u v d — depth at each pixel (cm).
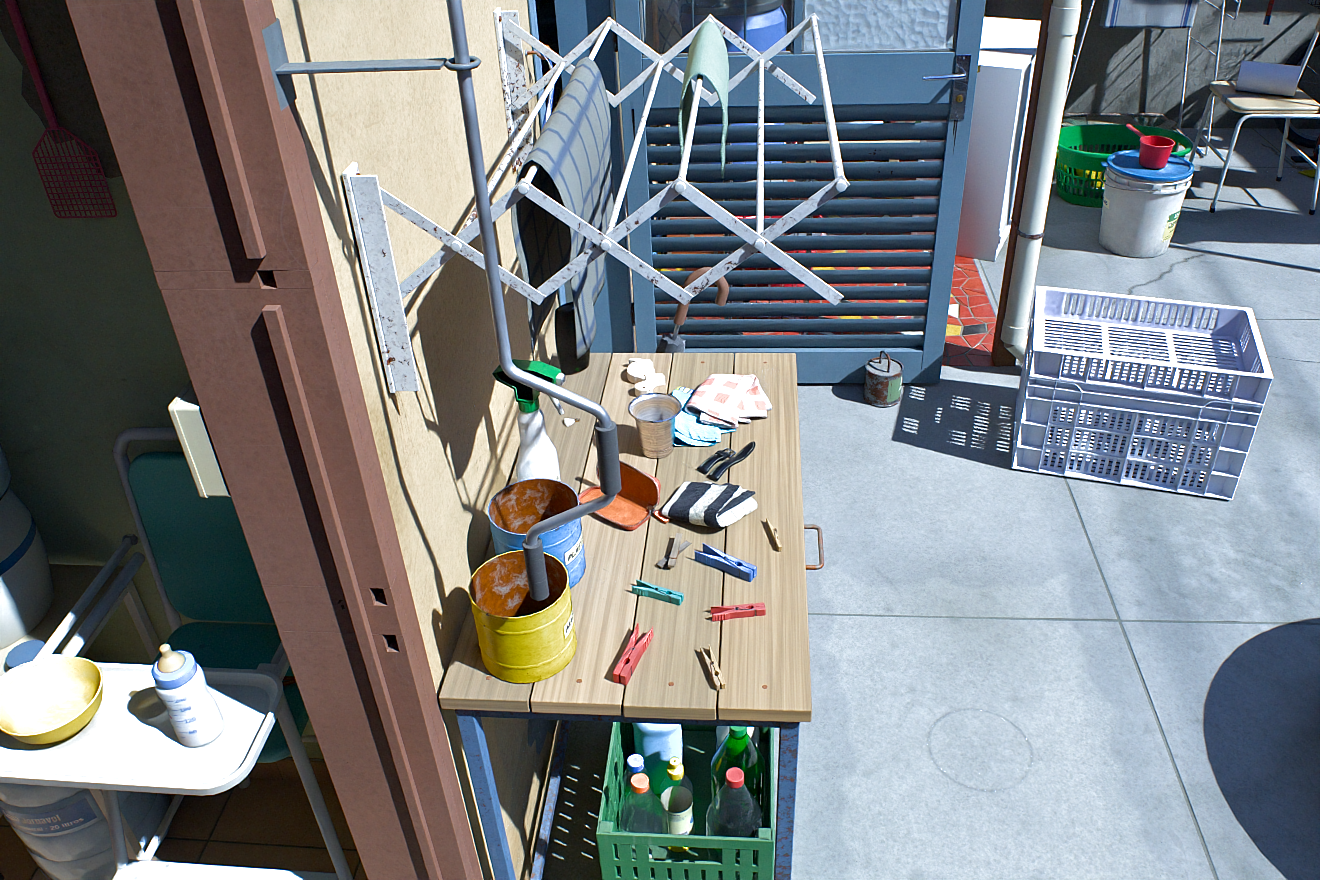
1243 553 268.3
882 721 228.7
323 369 101.5
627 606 147.5
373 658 123.1
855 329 332.9
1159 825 203.9
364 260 108.6
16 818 187.4
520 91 169.9
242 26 83.1
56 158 144.3
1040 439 295.2
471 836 152.5
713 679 134.3
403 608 122.2
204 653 172.7
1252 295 384.7
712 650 139.9
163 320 158.3
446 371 140.3
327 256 99.3
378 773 137.6
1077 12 277.5
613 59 290.9
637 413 176.3
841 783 215.8
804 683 134.4
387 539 116.7
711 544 157.8
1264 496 287.3
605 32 155.6
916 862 199.9
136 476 161.9
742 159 303.6
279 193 91.3
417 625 127.4
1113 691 232.6
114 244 151.4
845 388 342.1
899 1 516.7
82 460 175.5
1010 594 259.8
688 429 180.6
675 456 177.0
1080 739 222.2
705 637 141.9
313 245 96.1
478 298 155.5
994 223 407.2
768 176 305.8
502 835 154.1
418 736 132.5
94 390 167.0
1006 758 219.1
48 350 163.2
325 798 217.4
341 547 113.3
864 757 221.0
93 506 181.4
